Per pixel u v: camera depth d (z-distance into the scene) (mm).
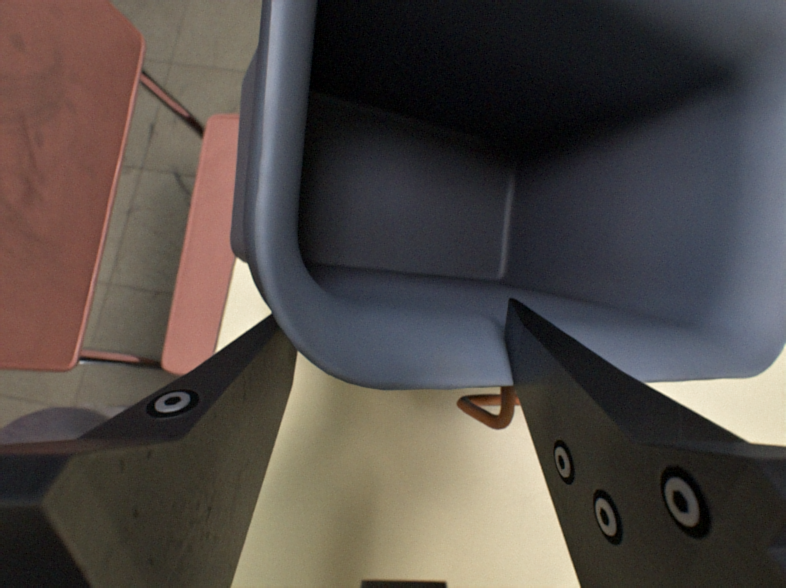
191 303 689
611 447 77
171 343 683
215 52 1298
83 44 510
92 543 56
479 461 349
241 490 96
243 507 97
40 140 472
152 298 1182
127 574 63
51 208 485
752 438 337
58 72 485
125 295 1190
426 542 342
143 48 595
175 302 694
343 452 358
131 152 1263
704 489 57
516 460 347
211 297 685
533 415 108
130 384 1147
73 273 515
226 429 88
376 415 361
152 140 1265
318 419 364
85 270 530
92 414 722
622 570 77
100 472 57
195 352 675
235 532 95
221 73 1284
